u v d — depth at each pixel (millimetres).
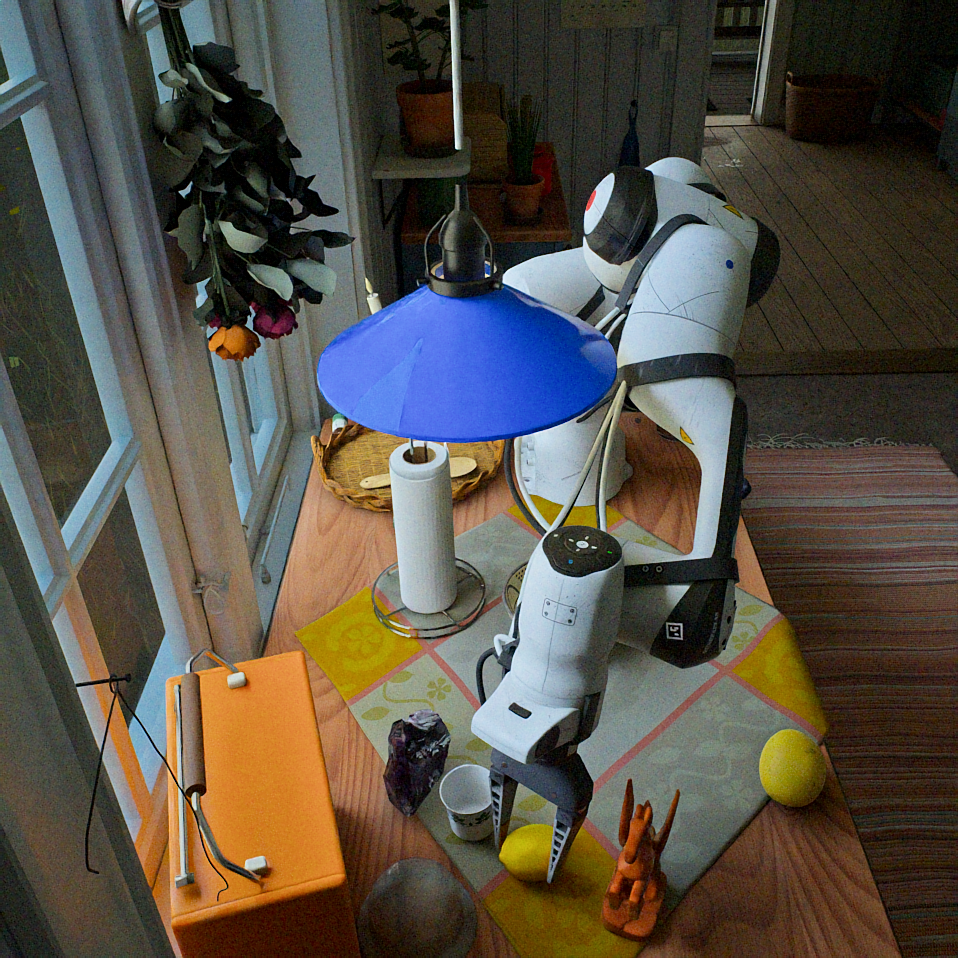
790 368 3419
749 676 1210
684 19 2740
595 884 981
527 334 847
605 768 1099
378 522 1489
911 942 1698
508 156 2745
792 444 2989
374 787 1085
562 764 896
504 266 2323
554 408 819
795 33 5711
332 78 1443
